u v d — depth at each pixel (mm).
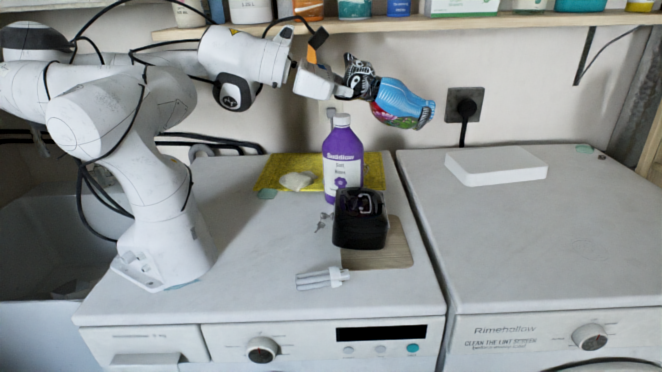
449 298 663
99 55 711
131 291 665
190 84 623
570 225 798
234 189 1000
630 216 820
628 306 618
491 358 694
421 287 650
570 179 984
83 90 469
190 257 673
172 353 658
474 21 832
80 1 770
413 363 698
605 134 1273
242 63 686
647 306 624
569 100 1206
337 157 823
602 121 1247
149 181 573
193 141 1265
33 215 1243
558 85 1179
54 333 843
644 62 1062
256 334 635
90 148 473
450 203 897
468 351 671
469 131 1261
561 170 1034
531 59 1134
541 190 937
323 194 959
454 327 641
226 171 1104
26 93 551
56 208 1235
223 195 973
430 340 652
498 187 959
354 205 758
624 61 1140
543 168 798
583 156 1112
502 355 689
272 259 732
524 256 713
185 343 646
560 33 1094
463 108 1153
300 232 811
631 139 1148
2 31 630
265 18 921
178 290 663
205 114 1214
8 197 1226
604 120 1245
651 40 1034
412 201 964
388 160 1133
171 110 577
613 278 650
